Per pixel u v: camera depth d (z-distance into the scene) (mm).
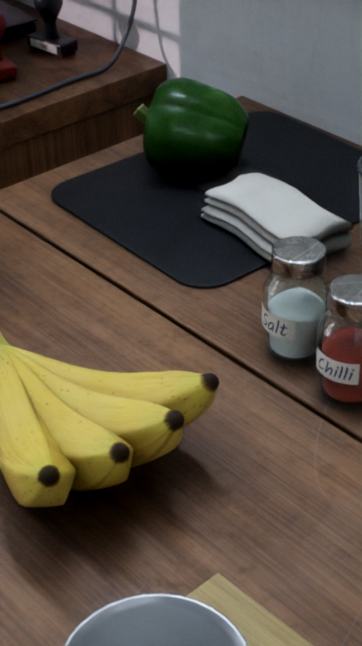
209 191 801
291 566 547
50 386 606
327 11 889
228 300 736
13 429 579
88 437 548
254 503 583
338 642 509
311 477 598
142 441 553
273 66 960
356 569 544
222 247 786
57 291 750
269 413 641
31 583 542
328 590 534
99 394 589
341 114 921
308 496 586
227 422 636
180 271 762
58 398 594
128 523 573
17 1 1216
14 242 803
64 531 570
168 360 685
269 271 763
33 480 522
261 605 528
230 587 535
